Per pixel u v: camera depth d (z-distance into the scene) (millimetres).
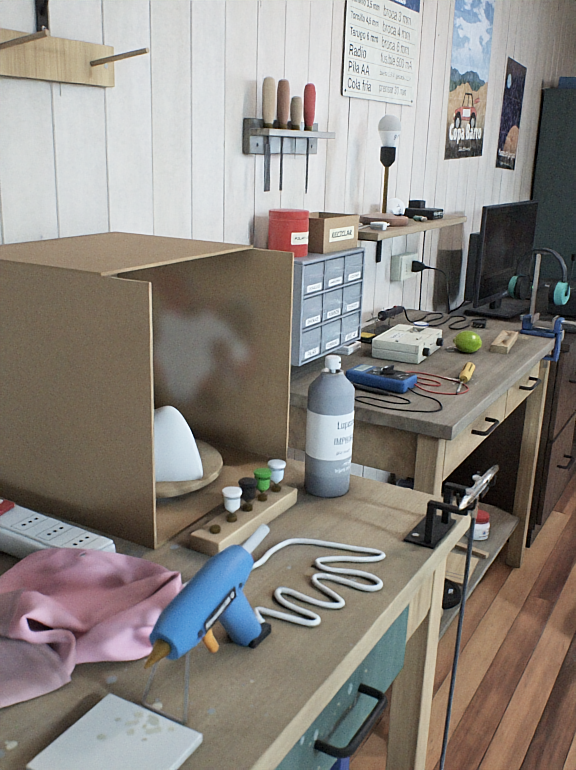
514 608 2275
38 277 941
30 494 1046
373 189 2159
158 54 1324
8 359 1003
